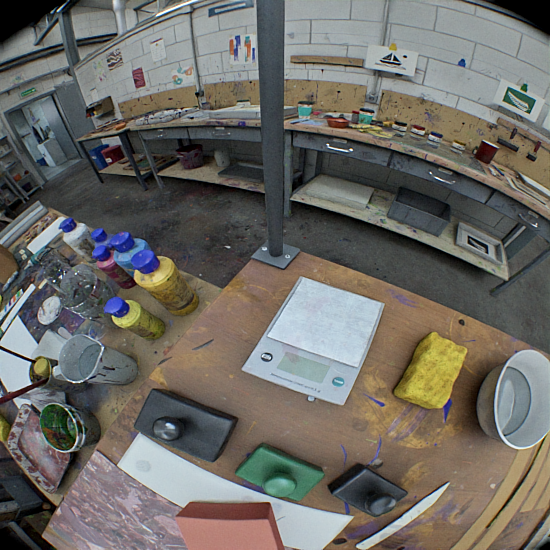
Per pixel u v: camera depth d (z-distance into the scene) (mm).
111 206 1932
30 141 3253
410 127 1090
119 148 2309
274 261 367
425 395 216
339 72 900
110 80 1274
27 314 429
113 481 159
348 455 207
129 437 209
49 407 250
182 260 1466
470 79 545
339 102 1136
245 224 1665
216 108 1477
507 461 156
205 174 1800
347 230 1633
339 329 279
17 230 625
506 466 150
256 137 1158
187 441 189
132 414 229
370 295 339
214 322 313
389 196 1601
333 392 238
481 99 631
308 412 243
